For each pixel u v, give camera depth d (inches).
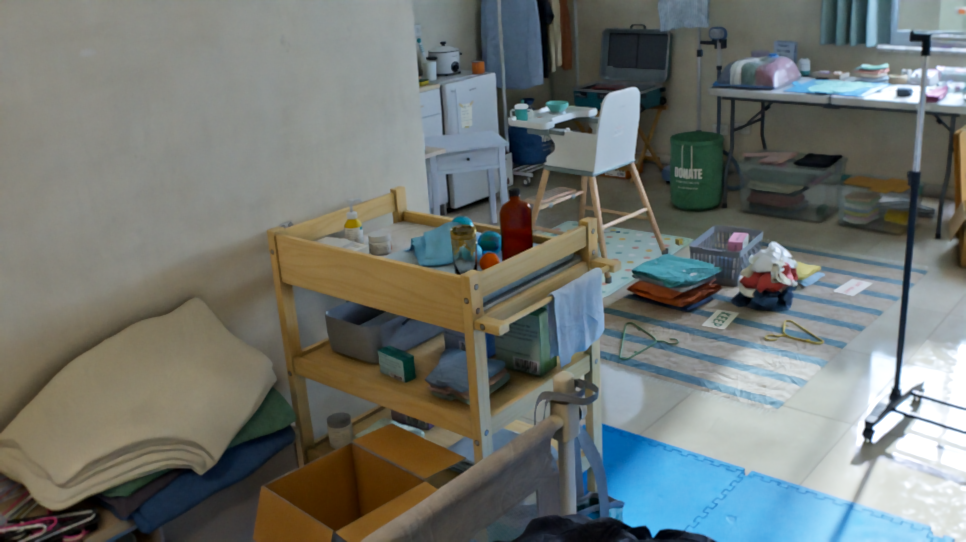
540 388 107.37
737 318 171.40
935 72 215.26
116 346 100.65
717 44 249.58
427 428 126.35
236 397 99.02
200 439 94.59
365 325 121.55
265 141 114.25
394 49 127.87
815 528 111.43
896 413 130.55
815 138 250.59
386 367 112.60
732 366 153.42
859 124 241.99
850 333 162.33
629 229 224.68
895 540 108.17
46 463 90.71
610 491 121.69
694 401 143.63
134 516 90.96
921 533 109.02
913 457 124.98
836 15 234.89
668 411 141.33
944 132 229.19
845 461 125.26
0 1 87.92
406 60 129.93
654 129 268.59
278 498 95.86
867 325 165.25
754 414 138.71
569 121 299.97
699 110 260.26
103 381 97.37
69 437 92.34
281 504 95.44
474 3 266.68
